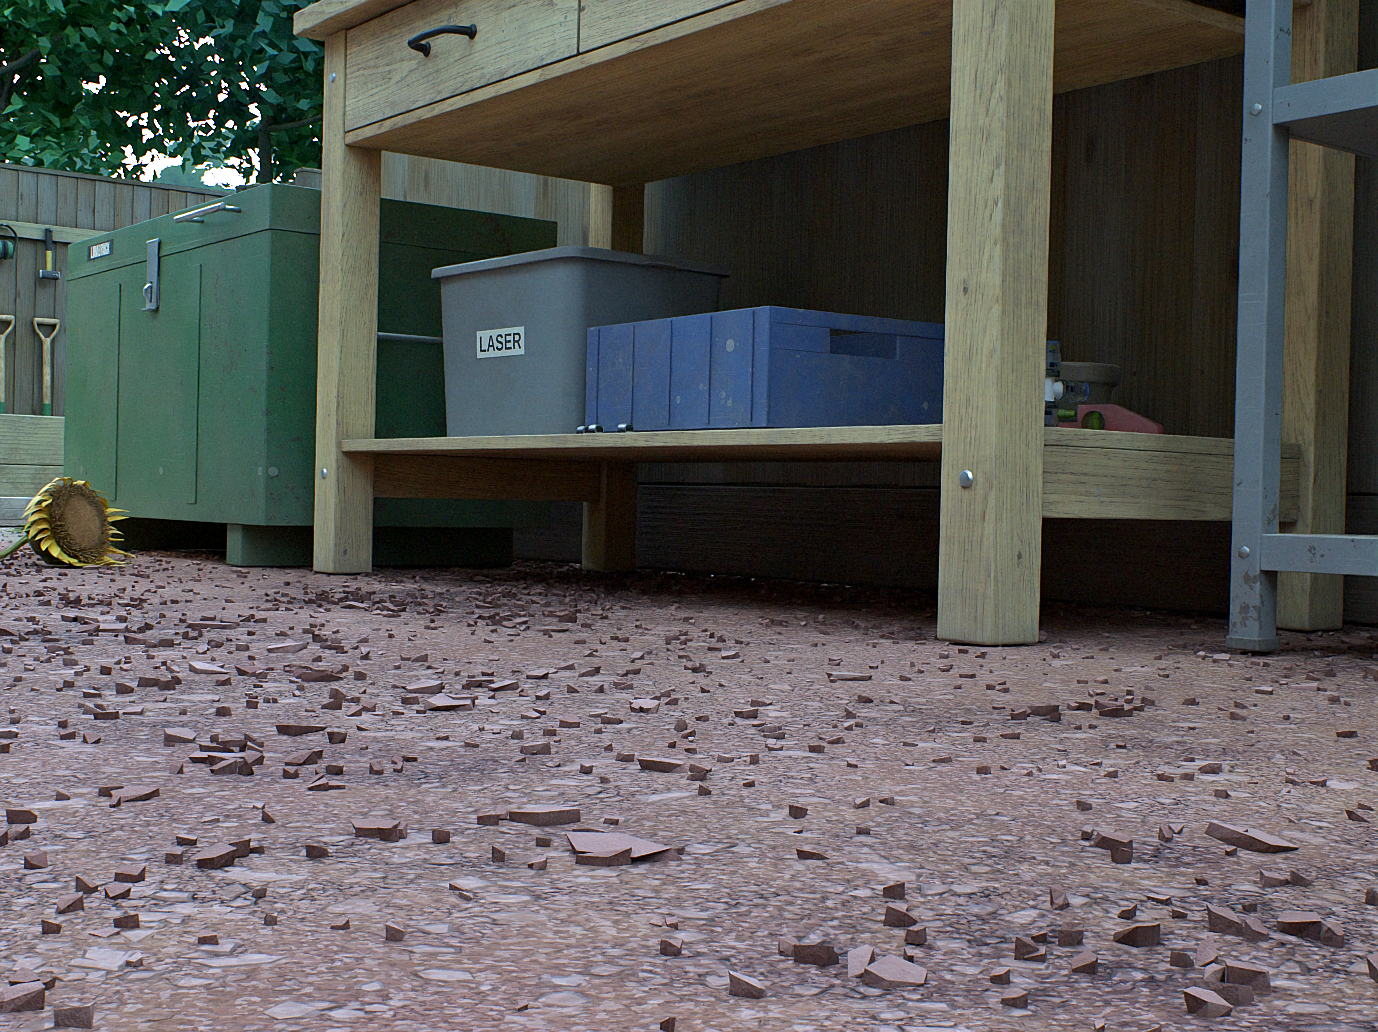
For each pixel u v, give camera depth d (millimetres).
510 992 470
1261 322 1643
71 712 1031
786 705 1140
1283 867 668
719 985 483
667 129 2540
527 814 713
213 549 3631
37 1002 444
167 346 3153
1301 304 1949
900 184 2645
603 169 2864
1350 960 530
